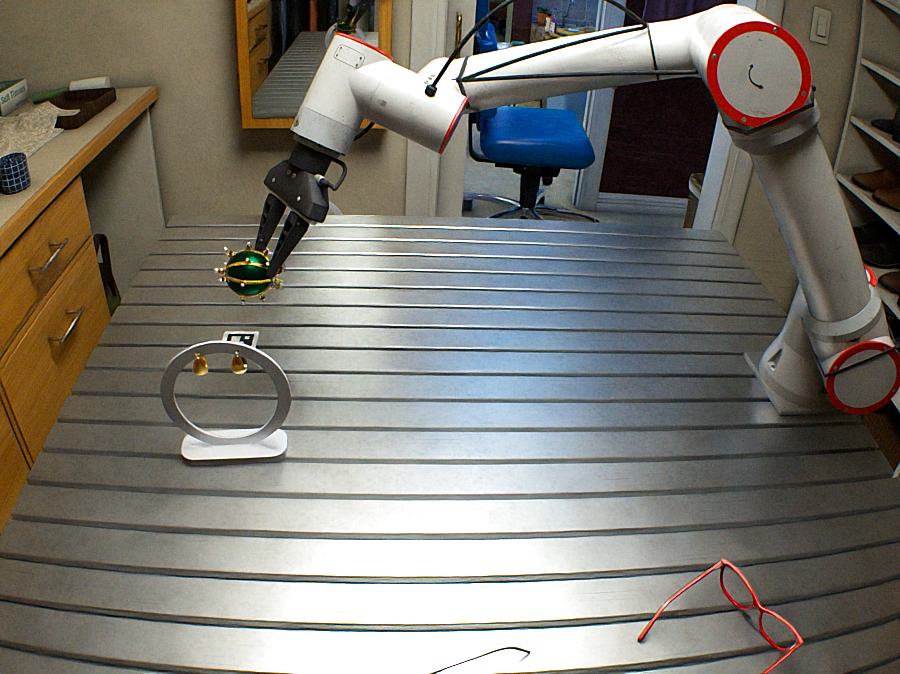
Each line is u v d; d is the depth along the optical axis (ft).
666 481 2.785
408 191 6.338
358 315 3.717
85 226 4.483
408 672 2.069
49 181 3.832
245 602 2.252
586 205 10.770
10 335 3.503
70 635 2.063
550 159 8.523
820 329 2.553
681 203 10.755
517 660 2.112
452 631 2.242
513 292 3.973
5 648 1.974
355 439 2.941
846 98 5.735
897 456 5.421
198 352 2.554
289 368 3.320
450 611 2.265
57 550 2.351
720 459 2.938
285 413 2.762
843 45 5.396
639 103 9.788
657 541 2.523
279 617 2.213
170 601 2.228
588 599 2.310
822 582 2.321
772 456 2.948
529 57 2.618
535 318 3.759
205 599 2.248
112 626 2.117
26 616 2.095
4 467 3.412
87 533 2.433
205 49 5.506
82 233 4.440
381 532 2.538
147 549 2.401
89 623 2.114
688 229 4.829
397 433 2.981
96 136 4.504
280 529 2.525
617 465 2.859
